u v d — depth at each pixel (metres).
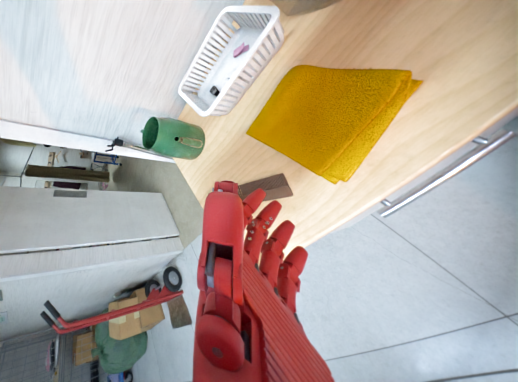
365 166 0.200
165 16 0.411
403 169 0.174
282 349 0.067
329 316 0.723
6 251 1.038
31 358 2.152
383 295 0.609
